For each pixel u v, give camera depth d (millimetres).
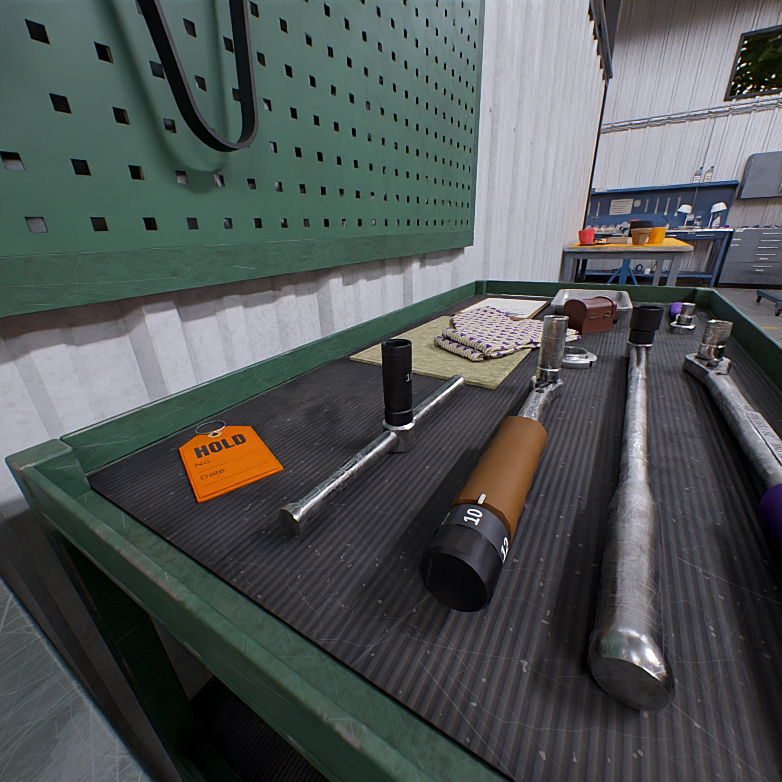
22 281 247
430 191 711
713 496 232
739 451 276
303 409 369
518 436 240
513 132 1208
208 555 203
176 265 331
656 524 183
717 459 268
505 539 166
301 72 409
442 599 158
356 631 162
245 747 395
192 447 305
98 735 115
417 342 559
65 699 124
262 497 247
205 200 343
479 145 984
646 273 6267
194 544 211
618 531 180
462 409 356
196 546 210
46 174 248
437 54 644
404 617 167
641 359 405
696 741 123
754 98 5364
